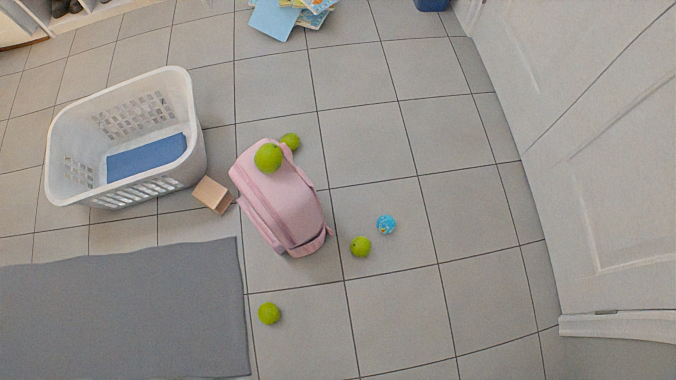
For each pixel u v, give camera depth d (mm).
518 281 1104
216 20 1496
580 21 775
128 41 1473
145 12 1540
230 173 867
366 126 1299
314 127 1297
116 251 1135
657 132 605
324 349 1039
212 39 1454
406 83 1366
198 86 1366
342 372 1014
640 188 677
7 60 1476
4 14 1247
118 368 986
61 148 1040
